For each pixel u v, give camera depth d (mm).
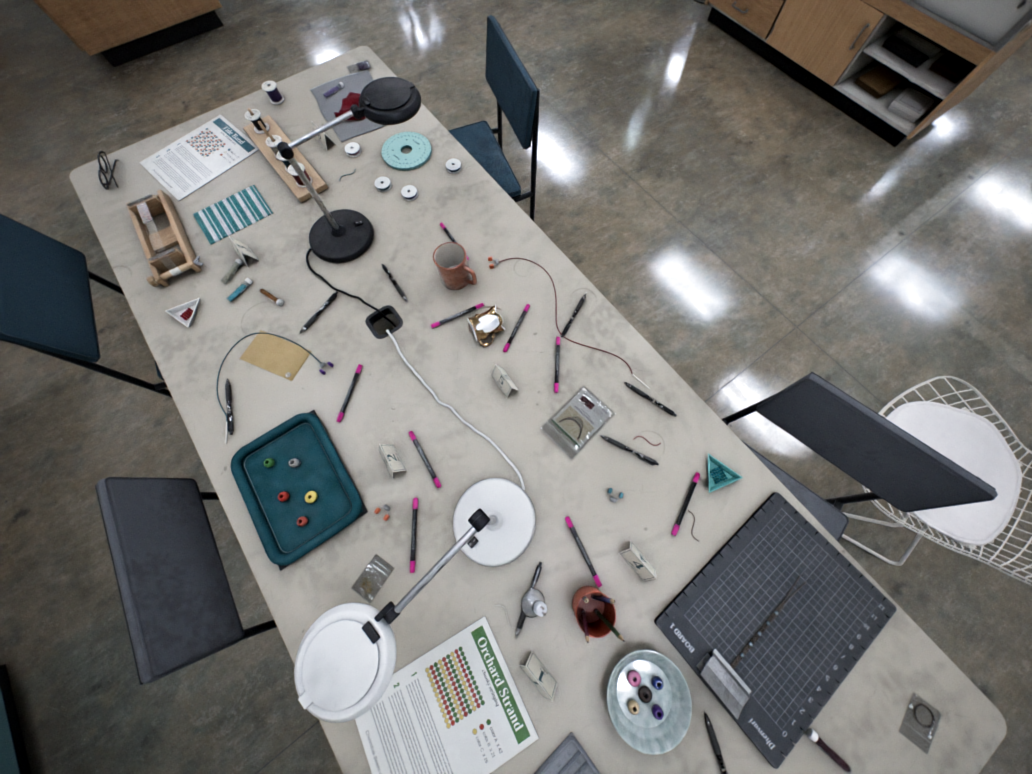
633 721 715
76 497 1564
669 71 2447
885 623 762
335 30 2586
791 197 2096
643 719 716
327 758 1281
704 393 1714
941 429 1218
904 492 907
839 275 1925
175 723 1314
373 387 944
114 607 1432
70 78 2416
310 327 1000
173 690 1345
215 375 955
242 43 2538
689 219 2046
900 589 1450
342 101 1275
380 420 916
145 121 2292
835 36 2117
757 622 762
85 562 1483
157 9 2357
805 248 1981
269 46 2528
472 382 948
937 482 836
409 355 973
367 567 808
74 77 2420
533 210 1646
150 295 1033
